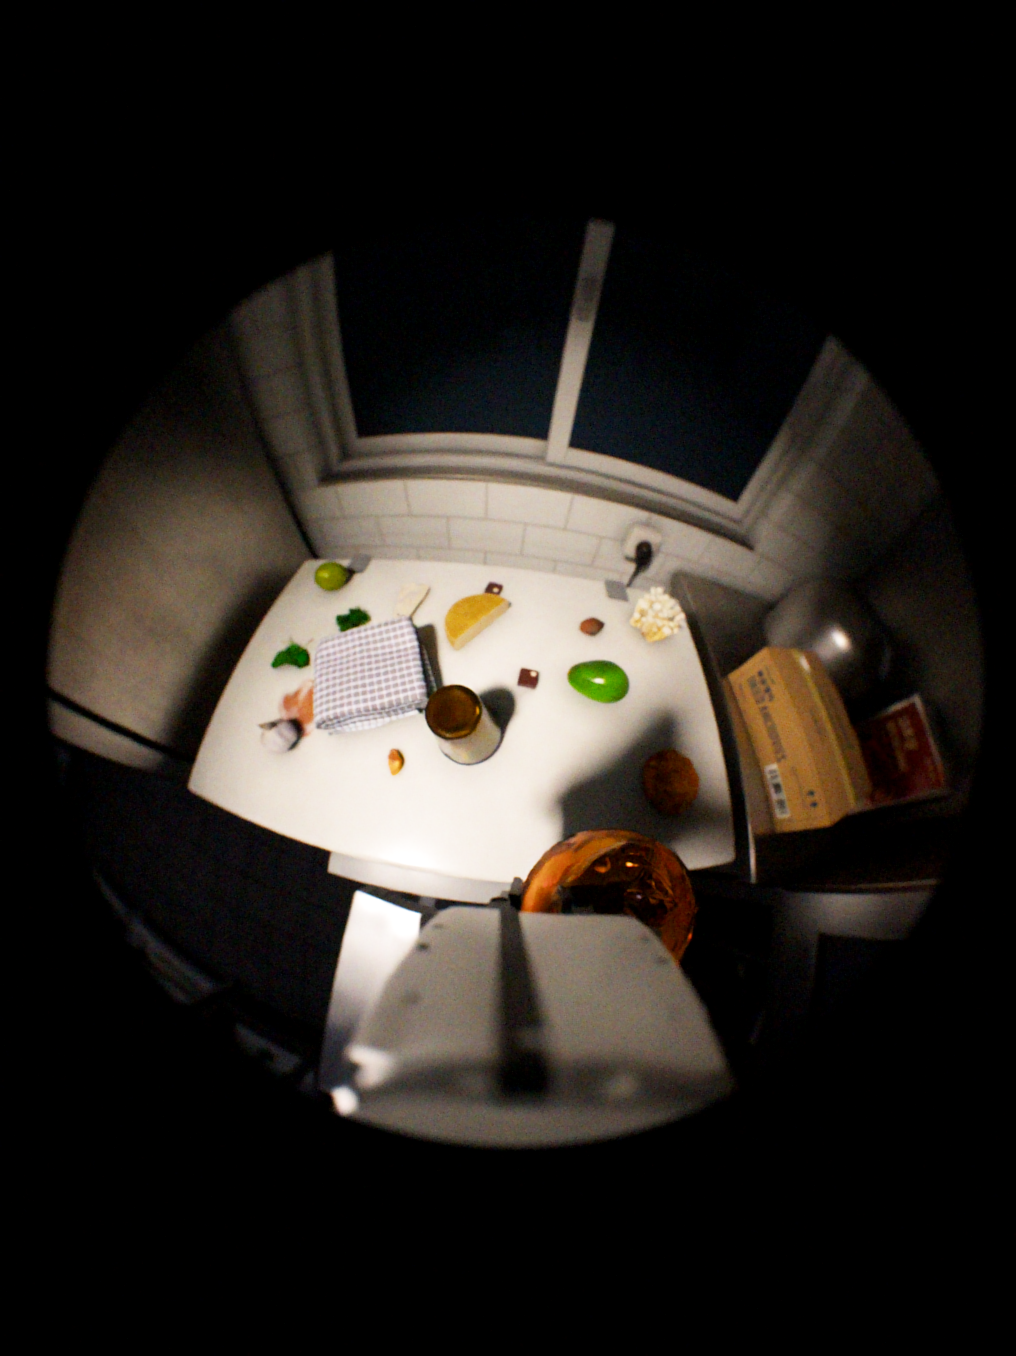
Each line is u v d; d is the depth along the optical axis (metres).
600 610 0.537
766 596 0.678
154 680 0.241
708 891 0.452
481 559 0.715
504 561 0.717
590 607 0.538
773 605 0.684
